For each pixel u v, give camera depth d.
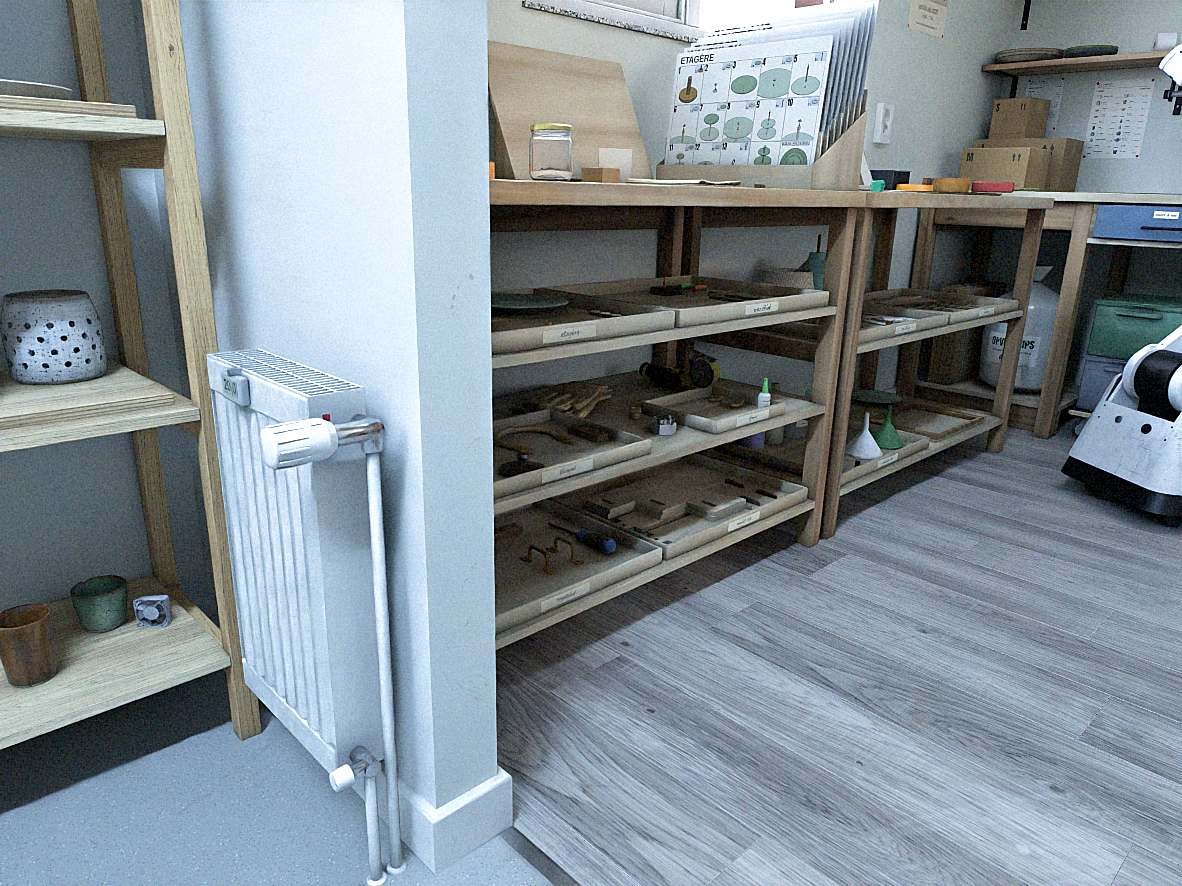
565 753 1.324
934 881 1.096
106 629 1.334
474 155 0.888
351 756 1.028
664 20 2.194
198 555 1.594
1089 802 1.247
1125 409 2.401
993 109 3.421
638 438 1.605
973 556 2.092
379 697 1.043
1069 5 3.360
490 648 1.078
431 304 0.894
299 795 1.217
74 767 1.262
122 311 1.370
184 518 1.558
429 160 0.852
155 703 1.420
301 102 0.976
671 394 1.940
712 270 2.493
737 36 1.920
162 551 1.507
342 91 0.905
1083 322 3.543
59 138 1.233
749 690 1.504
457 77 0.853
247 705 1.321
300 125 0.988
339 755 1.020
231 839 1.133
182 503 1.549
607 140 1.946
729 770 1.295
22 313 1.156
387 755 1.031
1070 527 2.295
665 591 1.866
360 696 1.021
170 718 1.382
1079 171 3.447
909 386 3.479
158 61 1.029
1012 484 2.628
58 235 1.315
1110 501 2.502
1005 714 1.455
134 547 1.507
